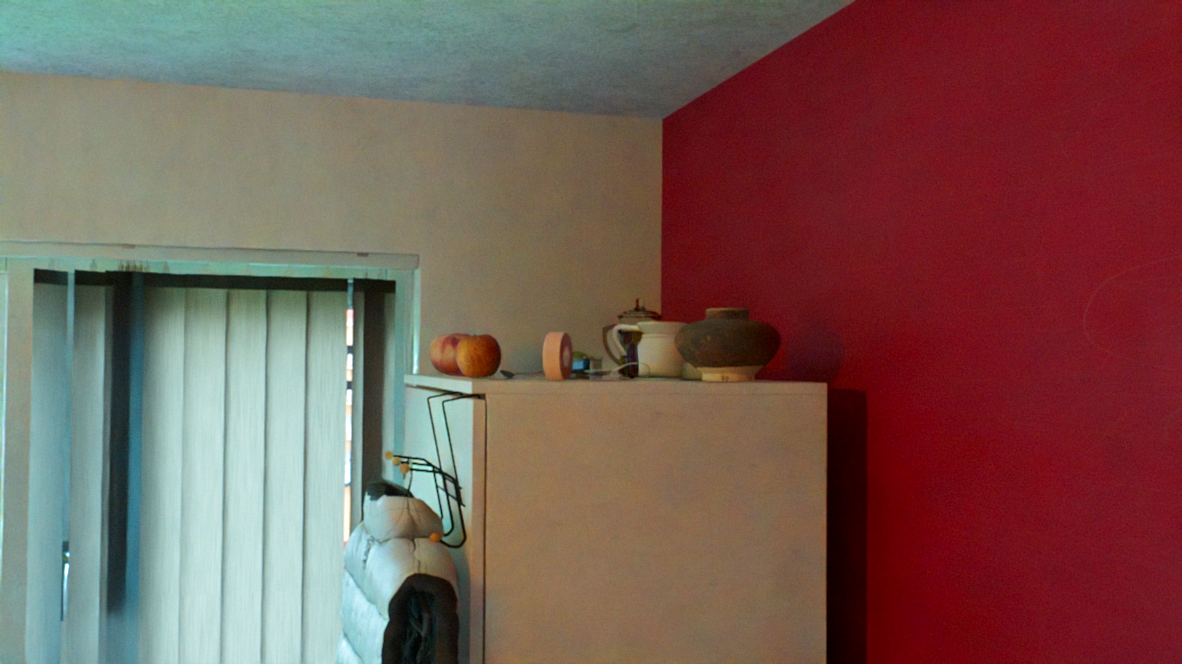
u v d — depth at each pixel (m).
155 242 2.296
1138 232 1.164
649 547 1.541
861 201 1.712
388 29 1.916
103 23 1.900
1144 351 1.154
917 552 1.550
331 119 2.397
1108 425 1.201
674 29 1.900
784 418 1.600
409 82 2.279
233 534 2.371
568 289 2.531
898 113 1.615
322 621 2.419
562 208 2.531
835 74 1.798
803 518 1.605
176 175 2.310
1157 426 1.135
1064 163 1.274
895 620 1.602
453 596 1.423
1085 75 1.244
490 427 1.485
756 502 1.585
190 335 2.354
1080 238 1.247
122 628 2.285
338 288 2.445
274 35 1.959
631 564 1.534
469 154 2.476
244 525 2.380
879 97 1.666
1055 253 1.286
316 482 2.419
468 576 1.489
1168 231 1.125
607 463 1.527
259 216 2.353
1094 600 1.218
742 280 2.141
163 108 2.306
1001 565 1.373
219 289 2.379
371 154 2.418
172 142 2.309
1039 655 1.303
